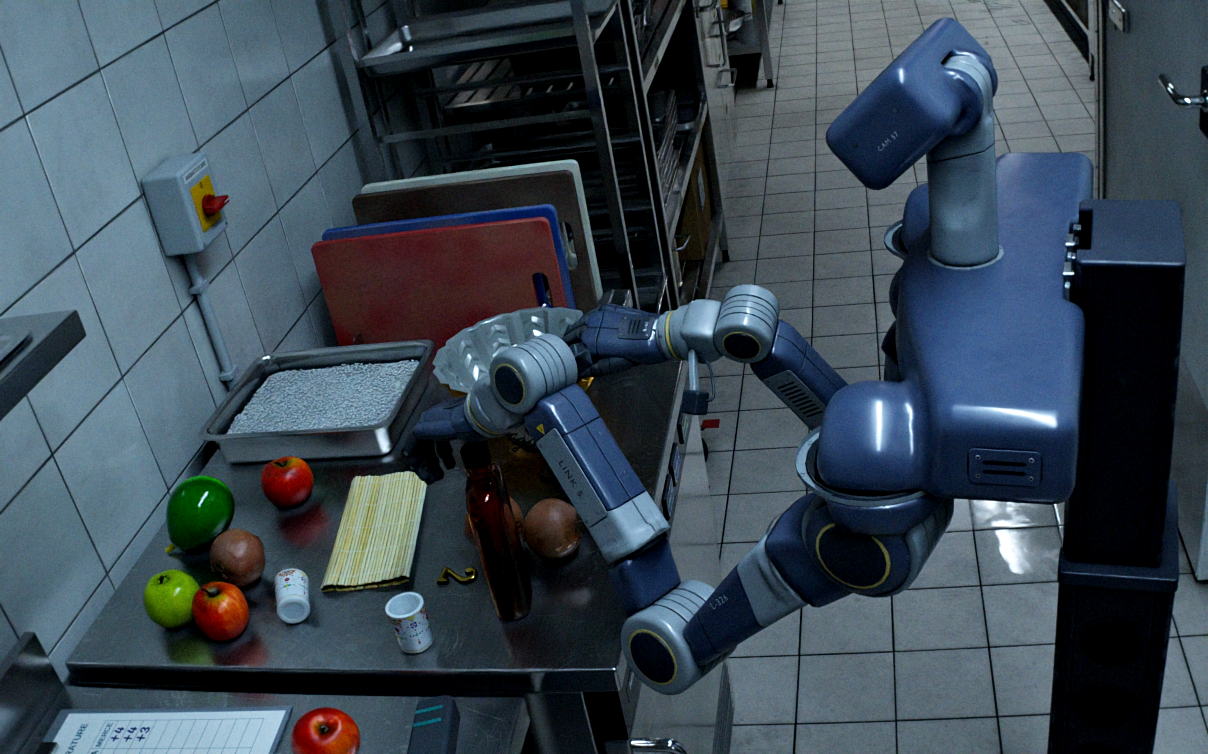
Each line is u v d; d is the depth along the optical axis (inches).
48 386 60.37
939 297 39.53
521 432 63.79
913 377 37.36
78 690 57.19
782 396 55.46
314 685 55.30
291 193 89.00
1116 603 43.42
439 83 122.05
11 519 56.80
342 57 95.40
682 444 72.72
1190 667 90.22
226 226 74.00
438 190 91.87
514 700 52.02
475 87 109.70
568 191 90.20
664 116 132.79
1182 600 96.72
